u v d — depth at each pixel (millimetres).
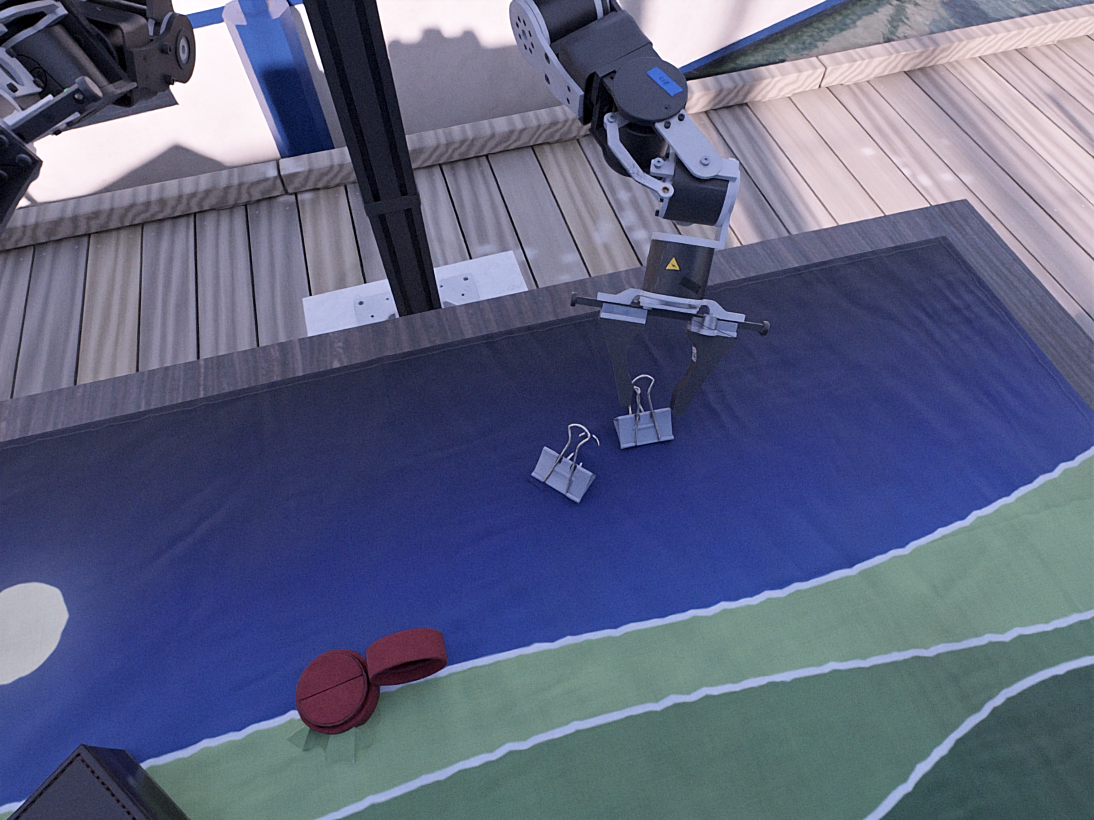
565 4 570
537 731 492
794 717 494
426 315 704
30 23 479
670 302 562
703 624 530
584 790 471
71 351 1608
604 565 557
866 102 2078
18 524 585
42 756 488
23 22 478
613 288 720
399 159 685
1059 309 696
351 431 630
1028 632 524
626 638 525
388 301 1045
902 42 2105
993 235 753
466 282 1064
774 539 567
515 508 586
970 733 487
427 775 478
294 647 526
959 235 754
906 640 522
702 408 637
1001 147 1956
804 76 2042
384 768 481
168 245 1793
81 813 421
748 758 481
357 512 586
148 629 535
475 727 494
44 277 1738
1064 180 1877
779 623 530
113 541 575
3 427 639
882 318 692
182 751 488
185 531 579
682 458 609
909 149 1957
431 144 1875
